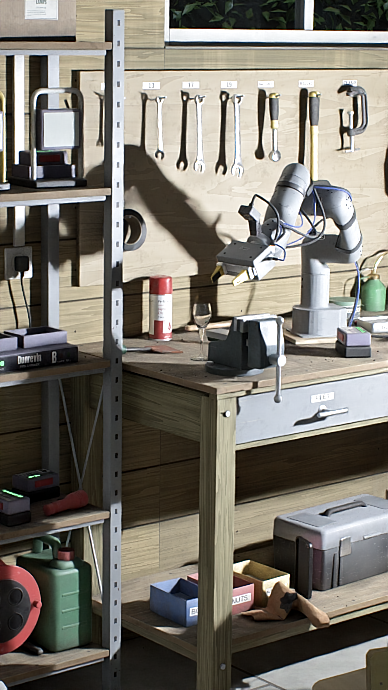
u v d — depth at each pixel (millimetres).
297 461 5213
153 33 4607
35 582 4326
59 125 4153
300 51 4959
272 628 4438
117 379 4303
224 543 4188
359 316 5077
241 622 4473
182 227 4753
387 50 5187
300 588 4711
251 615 4480
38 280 4492
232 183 4846
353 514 4854
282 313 5075
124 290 4681
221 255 4279
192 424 4218
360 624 5045
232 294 4936
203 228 4803
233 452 4160
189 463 4933
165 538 4918
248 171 4877
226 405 4121
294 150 4978
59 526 4260
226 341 4222
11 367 4117
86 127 4491
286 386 4229
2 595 4256
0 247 4400
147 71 4591
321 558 4703
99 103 4506
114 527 4372
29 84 4379
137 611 4547
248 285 4971
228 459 4153
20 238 4415
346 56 5080
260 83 4854
